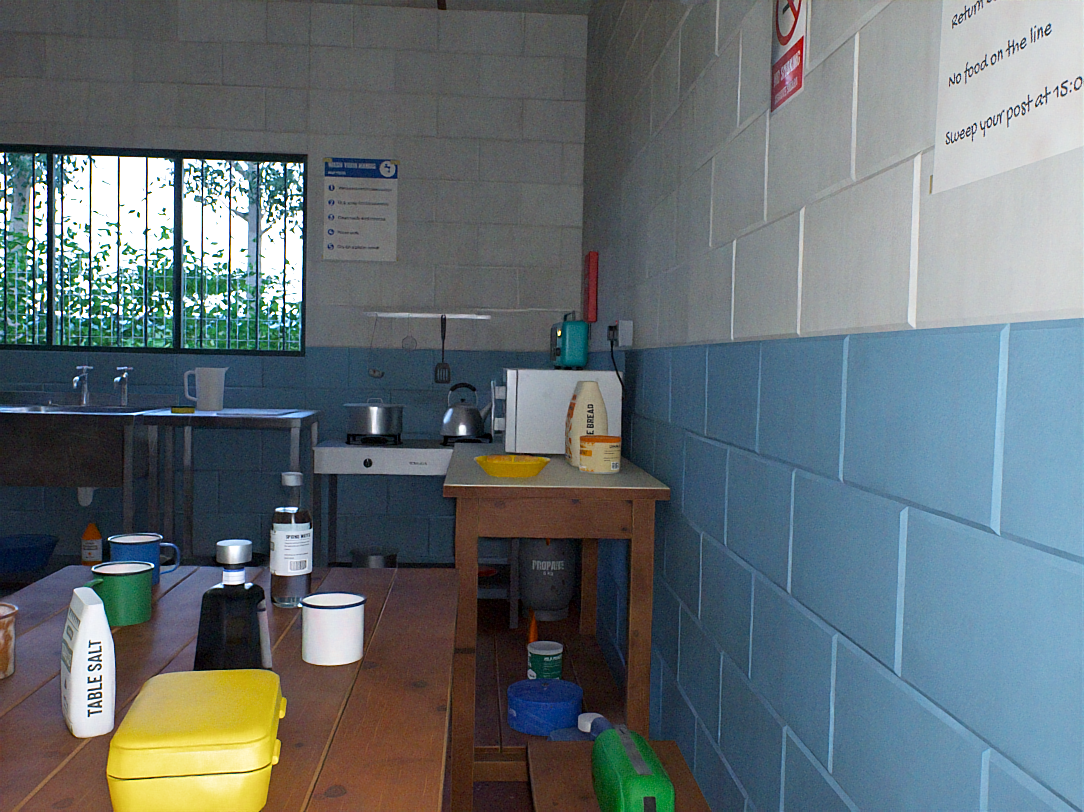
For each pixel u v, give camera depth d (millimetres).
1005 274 928
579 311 4810
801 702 1473
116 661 1307
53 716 1105
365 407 4352
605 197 3933
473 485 2356
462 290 4764
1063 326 836
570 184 4778
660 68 2755
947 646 1026
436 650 1390
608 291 3766
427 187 4732
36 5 4577
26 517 4681
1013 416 908
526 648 3306
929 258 1085
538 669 2898
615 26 3725
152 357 4684
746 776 1757
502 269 4772
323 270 4717
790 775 1519
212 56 4639
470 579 2395
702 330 2176
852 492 1294
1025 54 897
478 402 4794
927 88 1098
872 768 1210
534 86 4742
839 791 1322
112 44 4607
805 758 1452
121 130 4628
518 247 4773
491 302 4776
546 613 4451
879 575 1199
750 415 1780
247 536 4752
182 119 4644
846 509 1309
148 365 4685
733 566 1876
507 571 4605
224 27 4637
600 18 4219
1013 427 908
